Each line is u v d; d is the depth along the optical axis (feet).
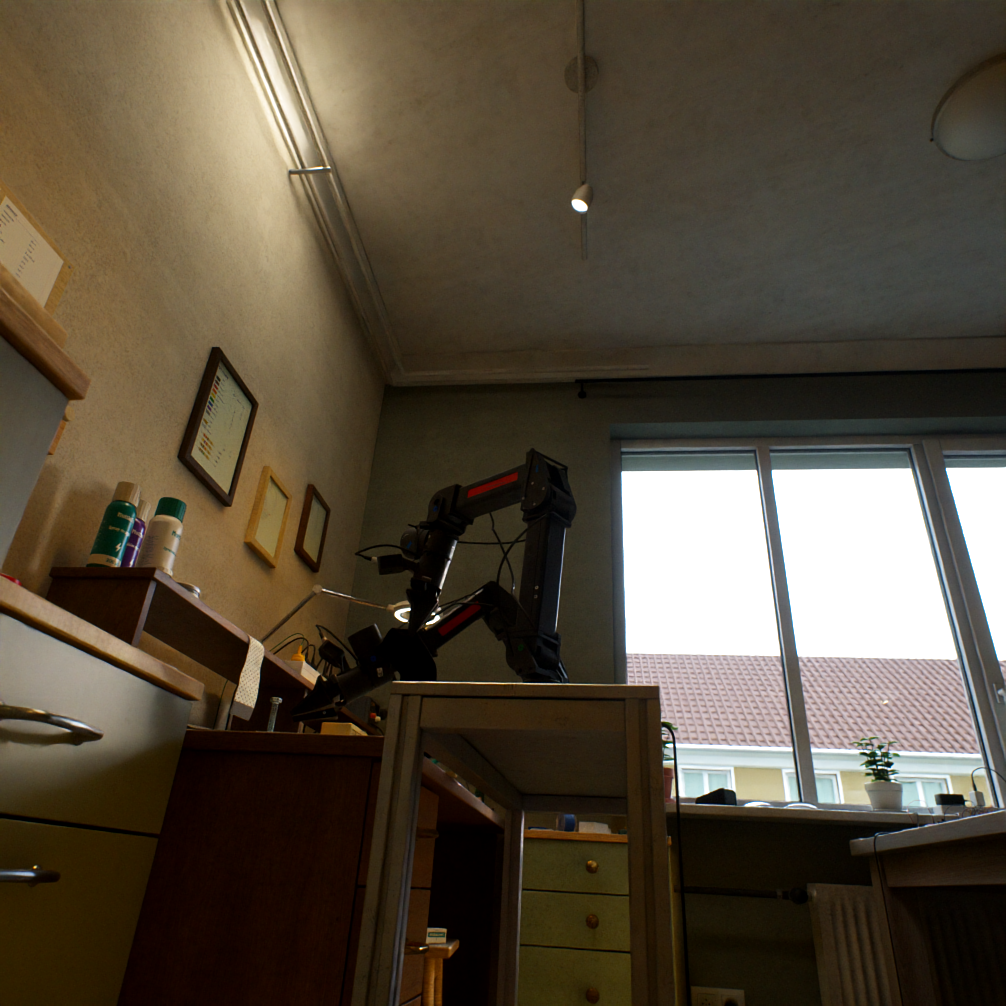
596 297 9.810
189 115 5.806
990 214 8.328
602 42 6.866
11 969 2.398
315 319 8.423
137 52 5.144
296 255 7.892
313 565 8.149
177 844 3.382
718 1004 7.058
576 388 10.790
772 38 6.756
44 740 2.547
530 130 7.700
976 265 8.991
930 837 5.386
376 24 6.826
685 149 7.803
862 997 6.645
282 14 6.790
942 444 10.068
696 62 6.985
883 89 7.123
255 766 3.513
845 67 6.955
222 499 6.199
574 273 9.449
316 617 8.404
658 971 2.329
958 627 8.947
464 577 9.534
